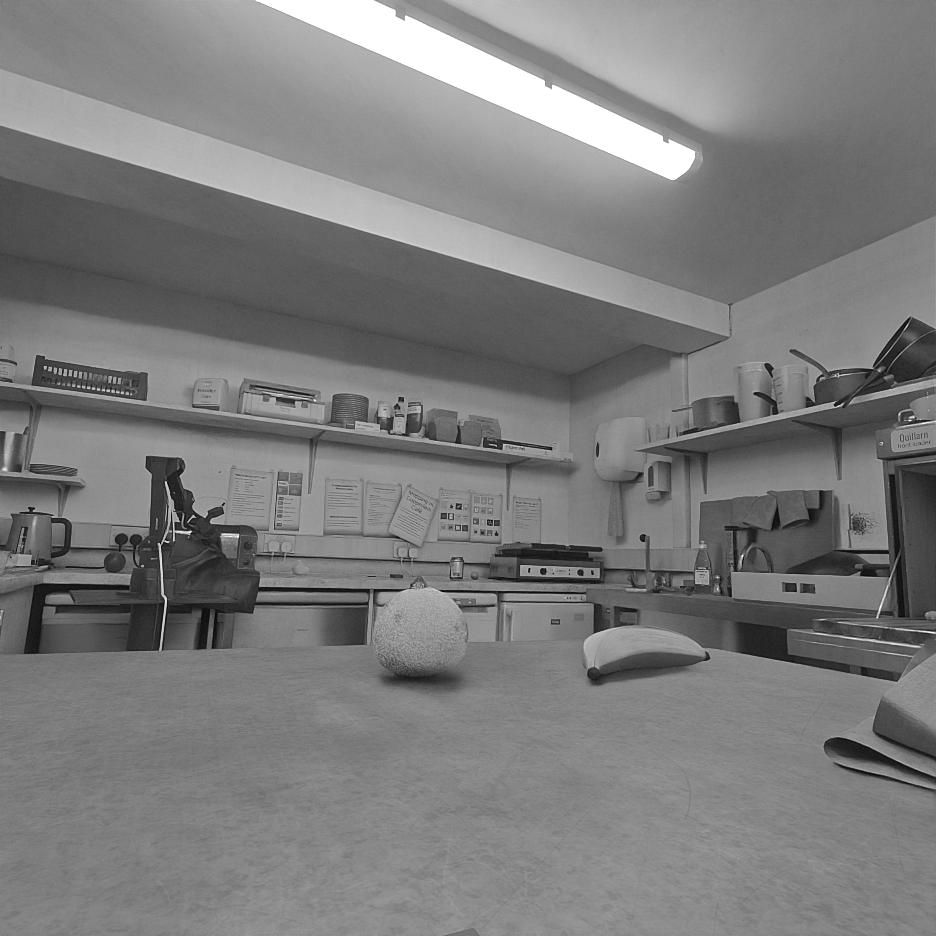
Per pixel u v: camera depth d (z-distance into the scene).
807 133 1.692
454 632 0.470
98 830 0.199
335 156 1.870
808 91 1.545
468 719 0.358
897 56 1.431
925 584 1.469
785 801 0.249
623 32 1.397
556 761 0.288
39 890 0.163
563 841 0.205
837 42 1.400
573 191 1.997
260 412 2.752
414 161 1.879
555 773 0.271
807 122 1.651
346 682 0.449
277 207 1.883
